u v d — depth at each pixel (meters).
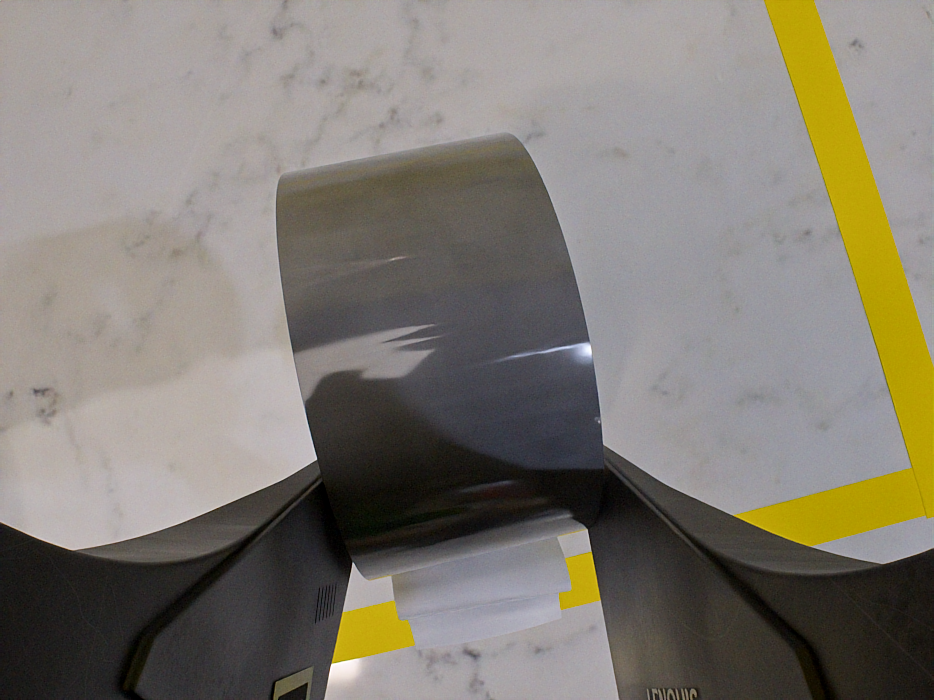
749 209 0.328
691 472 0.325
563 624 0.326
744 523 0.085
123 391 0.346
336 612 0.121
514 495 0.113
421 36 0.343
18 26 0.359
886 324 0.321
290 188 0.119
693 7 0.334
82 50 0.355
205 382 0.343
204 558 0.066
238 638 0.073
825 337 0.323
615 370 0.329
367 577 0.126
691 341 0.327
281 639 0.089
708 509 0.091
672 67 0.333
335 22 0.346
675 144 0.332
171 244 0.347
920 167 0.323
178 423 0.343
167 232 0.348
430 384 0.103
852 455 0.320
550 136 0.336
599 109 0.335
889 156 0.324
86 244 0.351
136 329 0.347
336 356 0.102
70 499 0.346
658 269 0.330
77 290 0.350
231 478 0.340
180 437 0.343
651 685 0.095
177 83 0.351
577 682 0.324
